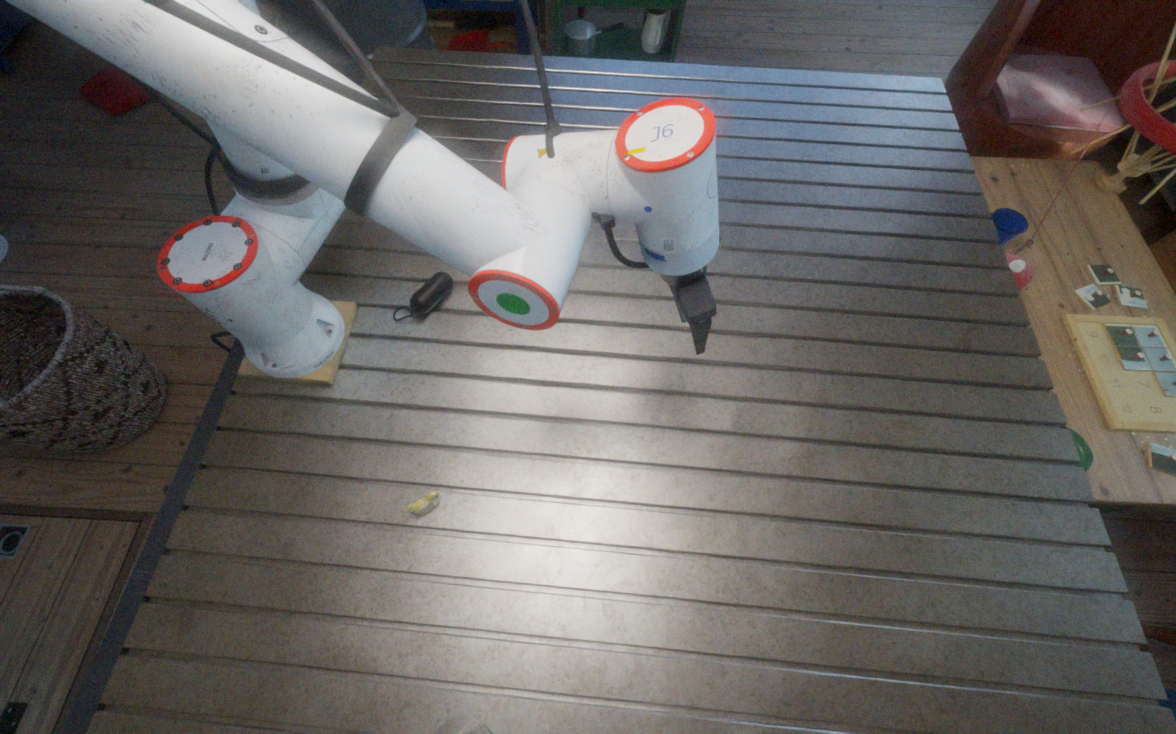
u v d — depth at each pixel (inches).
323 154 12.58
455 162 14.00
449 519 26.52
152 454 60.67
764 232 35.10
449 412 29.69
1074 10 63.45
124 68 11.60
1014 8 56.05
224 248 23.18
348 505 26.84
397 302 32.54
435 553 25.78
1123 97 46.55
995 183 53.67
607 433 28.62
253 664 24.01
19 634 52.20
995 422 29.41
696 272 19.84
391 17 60.51
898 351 30.95
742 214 35.83
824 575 25.32
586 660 23.68
